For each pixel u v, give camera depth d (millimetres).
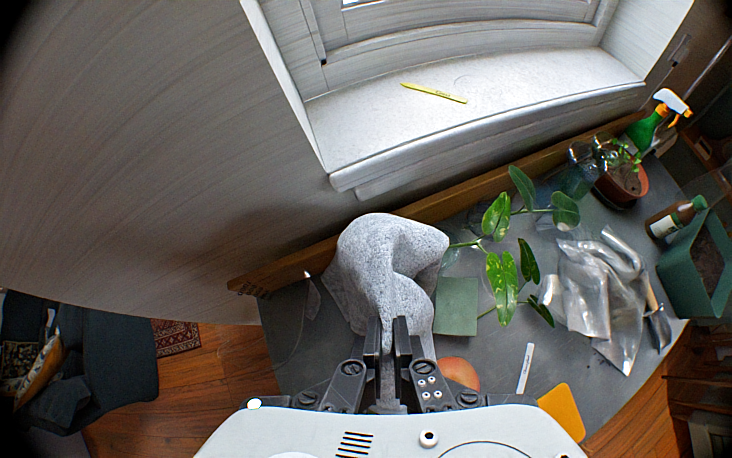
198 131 134
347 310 352
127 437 795
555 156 356
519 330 303
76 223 117
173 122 117
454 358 266
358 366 83
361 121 267
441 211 362
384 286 125
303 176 229
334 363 321
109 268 188
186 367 1085
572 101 255
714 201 480
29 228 77
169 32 72
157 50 75
